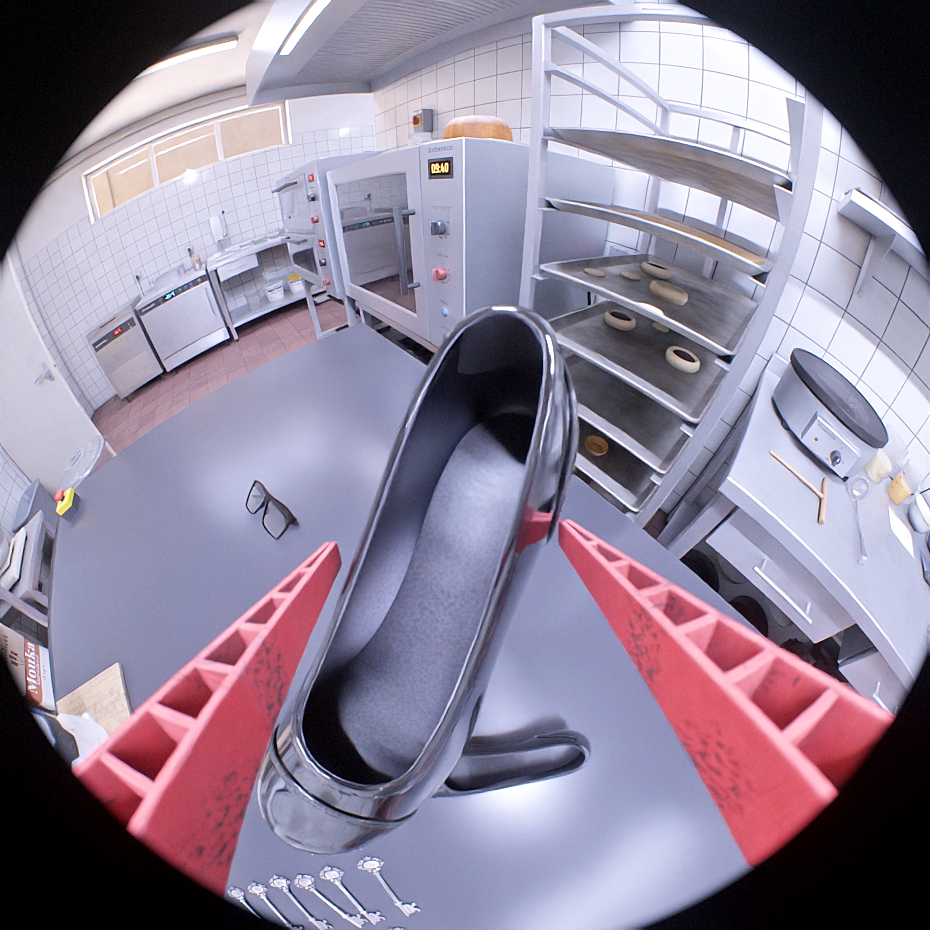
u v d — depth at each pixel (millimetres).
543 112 331
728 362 384
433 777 81
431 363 85
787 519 379
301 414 731
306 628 70
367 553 94
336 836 62
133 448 665
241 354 2549
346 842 62
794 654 646
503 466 129
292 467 618
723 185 335
